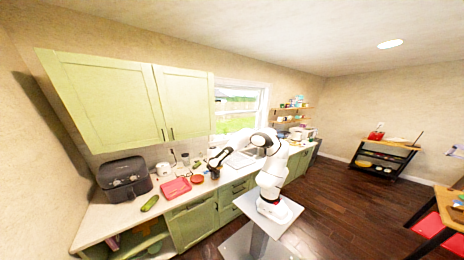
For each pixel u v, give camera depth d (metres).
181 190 0.951
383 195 1.833
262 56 1.444
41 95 0.723
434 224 1.387
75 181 0.776
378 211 1.568
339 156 2.914
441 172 1.926
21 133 0.531
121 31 0.833
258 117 2.049
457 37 1.045
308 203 1.700
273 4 0.676
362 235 1.289
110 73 0.656
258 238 0.957
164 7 0.691
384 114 2.224
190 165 1.335
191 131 1.037
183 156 1.237
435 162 1.945
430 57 1.522
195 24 0.844
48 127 0.697
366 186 2.030
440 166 1.920
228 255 1.121
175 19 0.792
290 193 1.888
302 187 2.018
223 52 1.269
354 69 2.064
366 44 1.160
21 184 0.468
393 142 1.998
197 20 0.803
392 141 2.046
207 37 1.013
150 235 0.935
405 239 1.248
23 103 0.588
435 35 1.010
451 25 0.878
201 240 1.254
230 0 0.647
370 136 2.210
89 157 0.963
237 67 1.420
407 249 1.164
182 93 0.892
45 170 0.590
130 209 0.788
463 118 1.692
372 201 1.725
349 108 2.567
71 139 0.877
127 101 0.736
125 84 0.704
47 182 0.580
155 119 0.846
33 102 0.649
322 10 0.724
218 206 1.150
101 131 0.718
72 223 0.648
